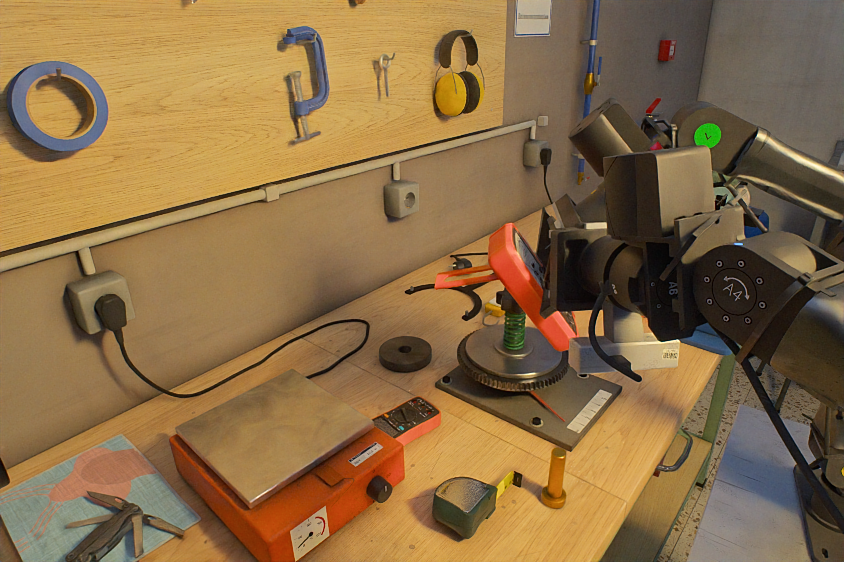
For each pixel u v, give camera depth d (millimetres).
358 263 1313
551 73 1789
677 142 577
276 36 953
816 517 729
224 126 921
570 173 2087
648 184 370
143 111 814
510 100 1642
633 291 402
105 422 919
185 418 928
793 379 307
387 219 1353
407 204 1344
